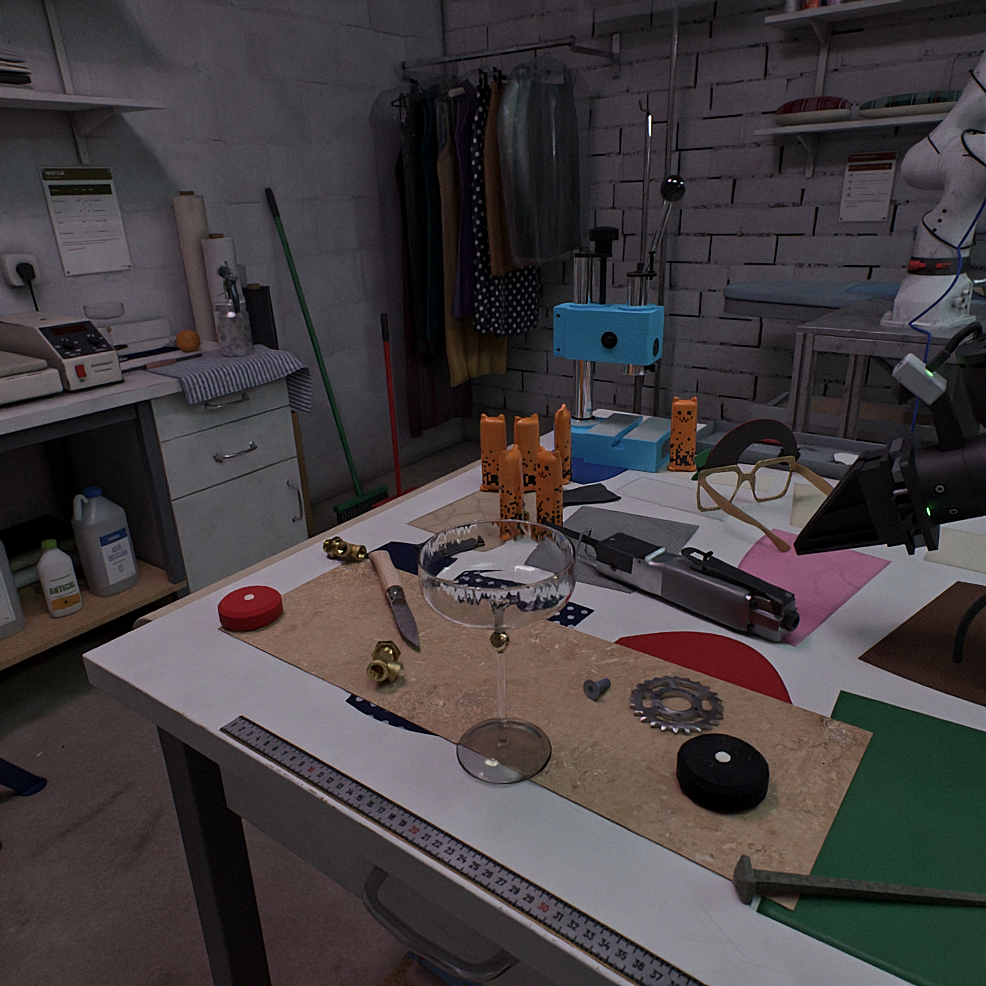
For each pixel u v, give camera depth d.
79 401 1.929
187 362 2.302
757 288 2.594
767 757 0.566
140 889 1.593
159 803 1.808
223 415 2.294
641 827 0.509
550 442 1.252
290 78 2.953
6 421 1.808
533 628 0.735
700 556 0.864
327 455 3.462
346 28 3.112
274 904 1.544
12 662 1.957
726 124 2.940
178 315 2.777
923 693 0.631
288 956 1.442
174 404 2.164
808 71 2.733
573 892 0.468
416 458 3.941
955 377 2.759
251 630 0.751
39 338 1.987
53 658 2.386
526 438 1.022
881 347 1.778
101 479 2.426
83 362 1.995
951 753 0.567
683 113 3.019
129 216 2.579
